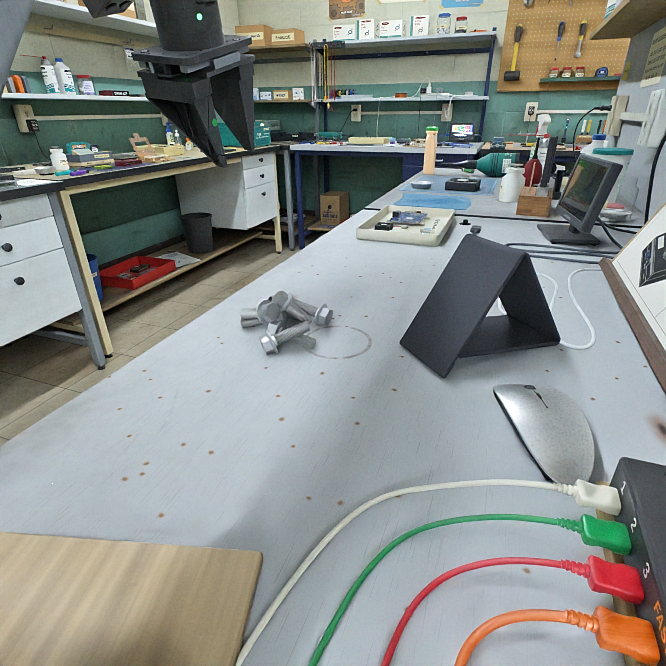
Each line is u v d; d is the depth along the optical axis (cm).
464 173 166.8
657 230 54.8
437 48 307.2
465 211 105.1
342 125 353.2
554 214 101.3
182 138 307.5
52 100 217.8
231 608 20.8
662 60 106.2
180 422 34.7
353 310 53.8
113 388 39.0
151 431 33.8
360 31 300.3
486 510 26.9
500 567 23.5
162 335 220.2
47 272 160.0
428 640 20.3
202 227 283.9
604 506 24.0
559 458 28.6
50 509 27.2
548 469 28.3
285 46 317.8
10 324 150.4
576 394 37.6
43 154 212.2
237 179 281.3
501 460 30.7
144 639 19.6
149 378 40.5
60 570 22.6
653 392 37.8
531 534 25.3
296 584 22.8
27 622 20.3
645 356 43.3
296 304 50.3
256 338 47.4
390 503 27.4
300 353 44.4
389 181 359.2
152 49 41.7
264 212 309.8
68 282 168.6
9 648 19.4
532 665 19.4
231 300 56.9
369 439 32.7
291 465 30.4
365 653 19.8
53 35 213.3
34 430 34.0
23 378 185.6
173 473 29.8
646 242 55.7
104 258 261.5
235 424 34.4
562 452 28.9
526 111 301.2
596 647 20.0
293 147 309.3
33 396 173.8
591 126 295.1
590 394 37.6
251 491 28.4
